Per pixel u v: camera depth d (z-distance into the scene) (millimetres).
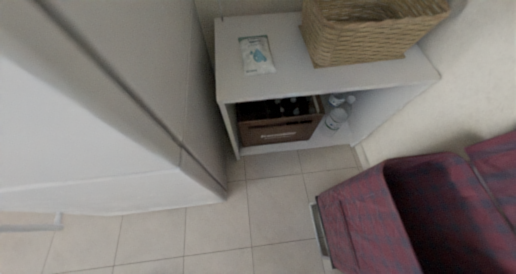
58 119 188
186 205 898
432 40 626
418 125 711
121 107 219
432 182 524
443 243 511
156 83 313
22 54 127
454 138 591
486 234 413
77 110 179
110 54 210
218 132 910
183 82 456
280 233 935
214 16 743
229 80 592
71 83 159
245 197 1010
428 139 677
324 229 841
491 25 477
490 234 406
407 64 620
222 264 879
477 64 514
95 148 254
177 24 458
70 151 254
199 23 727
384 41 541
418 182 569
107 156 282
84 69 173
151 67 302
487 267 417
